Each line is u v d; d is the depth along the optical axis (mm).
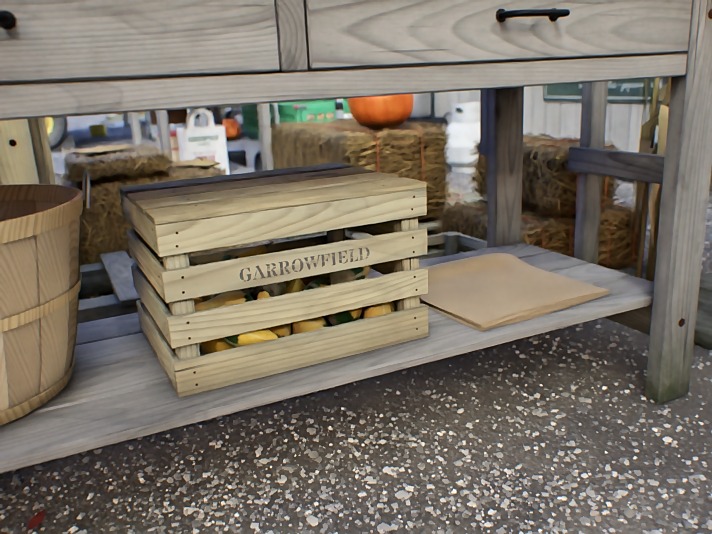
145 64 792
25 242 892
